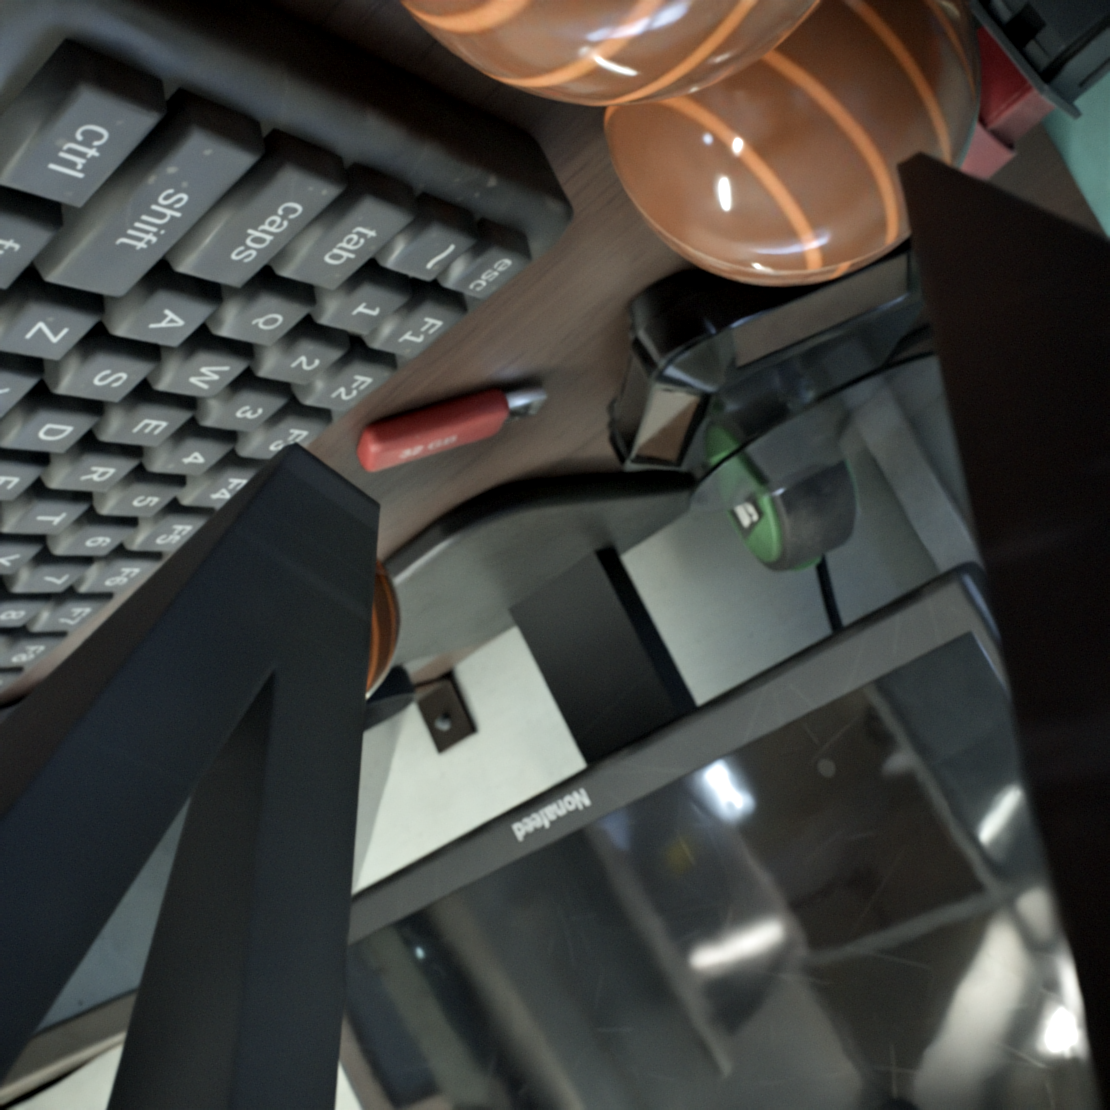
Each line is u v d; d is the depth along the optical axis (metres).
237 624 0.086
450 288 0.238
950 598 0.386
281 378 0.233
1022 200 0.058
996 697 0.382
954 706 0.390
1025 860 0.384
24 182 0.158
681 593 0.655
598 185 0.270
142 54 0.155
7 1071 0.067
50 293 0.184
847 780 0.415
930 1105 0.416
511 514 0.440
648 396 0.352
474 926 0.526
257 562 0.089
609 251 0.303
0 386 0.197
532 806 0.498
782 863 0.434
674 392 0.345
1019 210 0.057
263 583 0.089
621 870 0.476
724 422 0.374
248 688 0.086
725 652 0.643
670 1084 0.479
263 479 0.092
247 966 0.081
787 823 0.431
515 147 0.226
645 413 0.364
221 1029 0.081
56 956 0.070
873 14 0.175
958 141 0.189
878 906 0.416
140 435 0.230
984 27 0.271
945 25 0.181
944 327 0.053
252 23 0.168
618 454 0.408
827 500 0.460
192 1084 0.081
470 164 0.207
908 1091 0.420
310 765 0.089
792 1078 0.446
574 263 0.301
